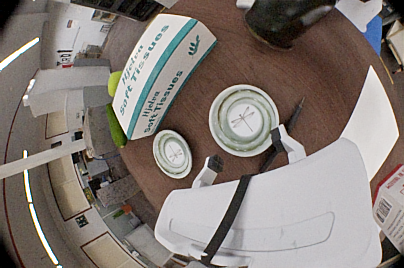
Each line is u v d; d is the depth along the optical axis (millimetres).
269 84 147
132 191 1624
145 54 145
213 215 78
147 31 136
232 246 51
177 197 127
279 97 145
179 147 228
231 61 162
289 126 139
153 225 2172
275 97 147
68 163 1752
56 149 446
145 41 141
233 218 59
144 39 142
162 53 130
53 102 520
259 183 70
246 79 160
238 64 159
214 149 206
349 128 84
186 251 63
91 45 1848
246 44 144
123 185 1564
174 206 119
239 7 115
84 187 1910
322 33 62
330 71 85
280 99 145
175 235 84
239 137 175
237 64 160
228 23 142
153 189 323
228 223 57
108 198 1213
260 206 58
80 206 1435
